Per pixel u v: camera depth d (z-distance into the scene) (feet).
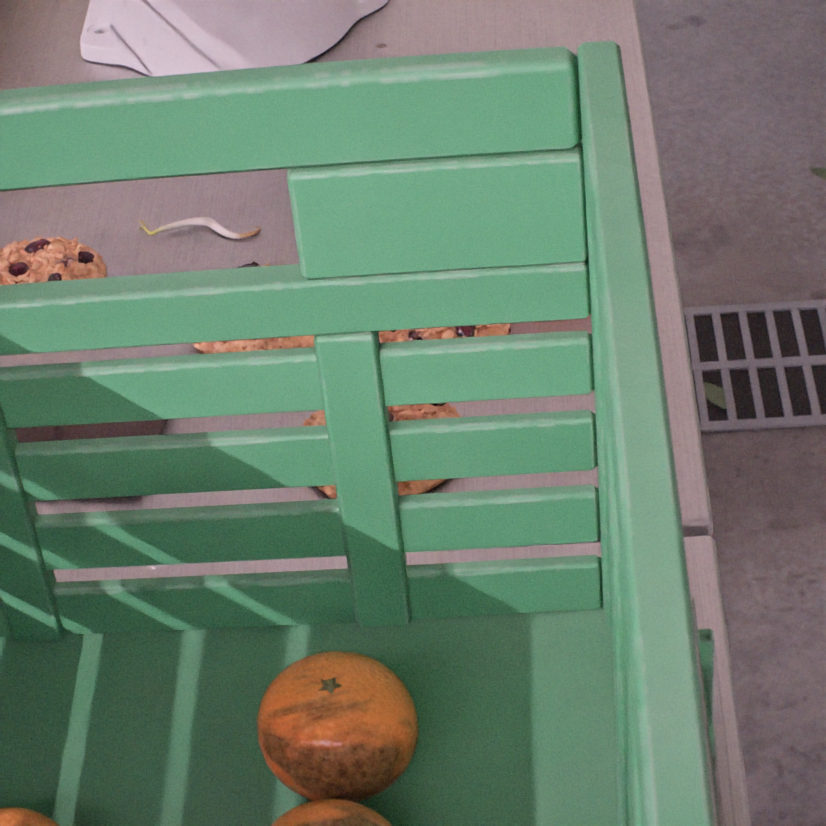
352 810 2.277
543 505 2.557
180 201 3.583
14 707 2.626
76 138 2.221
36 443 2.527
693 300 7.214
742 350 6.972
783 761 5.567
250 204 3.555
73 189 3.648
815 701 5.725
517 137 2.215
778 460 6.527
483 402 3.086
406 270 2.327
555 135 2.213
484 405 3.080
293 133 2.216
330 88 2.180
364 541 2.585
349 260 2.319
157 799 2.487
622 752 2.234
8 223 3.583
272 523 2.582
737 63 8.446
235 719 2.581
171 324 2.378
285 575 2.653
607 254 1.880
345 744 2.364
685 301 7.213
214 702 2.607
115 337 2.391
